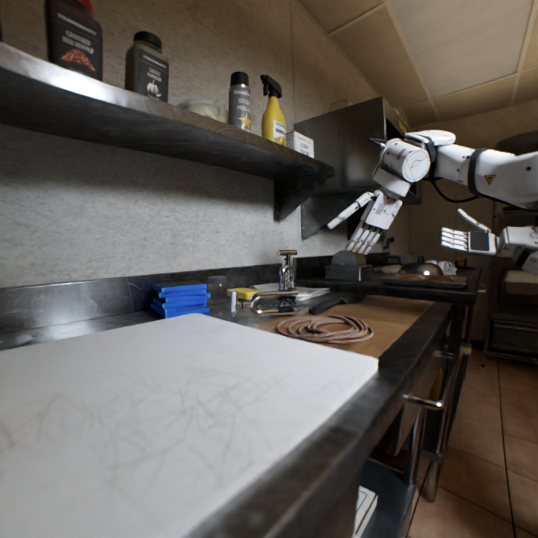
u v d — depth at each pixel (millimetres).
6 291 505
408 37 1433
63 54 414
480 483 1014
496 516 881
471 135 2349
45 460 175
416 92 2021
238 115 746
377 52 1585
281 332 526
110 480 162
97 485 157
